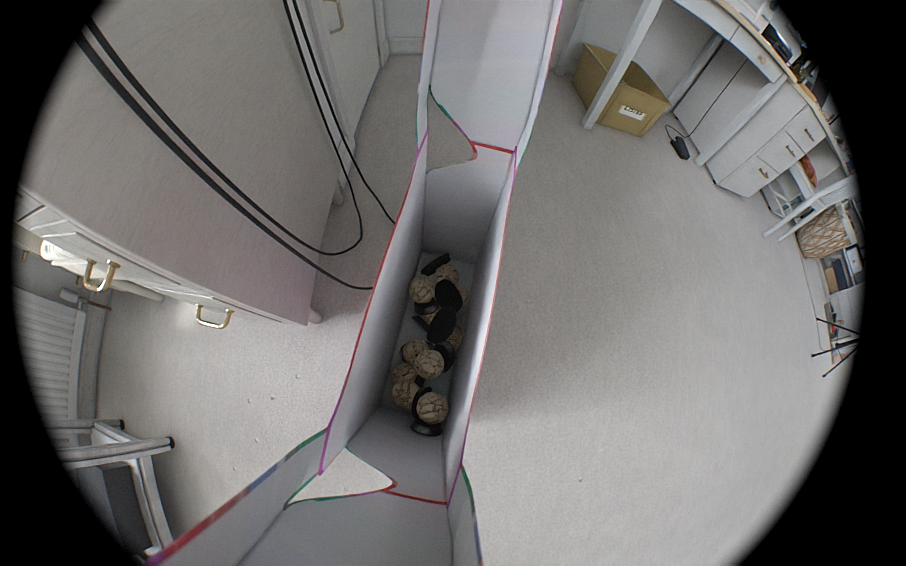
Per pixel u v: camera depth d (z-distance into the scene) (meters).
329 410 0.520
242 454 0.447
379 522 0.114
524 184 0.772
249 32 0.195
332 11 0.442
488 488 0.463
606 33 0.824
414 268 0.614
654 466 0.455
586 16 0.730
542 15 0.135
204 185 0.203
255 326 0.579
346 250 0.604
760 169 0.634
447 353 0.497
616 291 0.654
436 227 0.533
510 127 0.255
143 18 0.062
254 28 0.200
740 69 0.513
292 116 0.359
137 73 0.084
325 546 0.077
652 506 0.400
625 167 0.847
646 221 0.754
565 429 0.517
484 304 0.330
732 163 0.744
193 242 0.196
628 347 0.594
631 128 0.907
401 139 0.824
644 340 0.600
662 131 1.002
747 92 0.528
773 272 0.723
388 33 0.974
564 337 0.604
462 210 0.449
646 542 0.345
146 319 0.545
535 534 0.405
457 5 0.144
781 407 0.445
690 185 0.862
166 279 0.186
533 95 0.210
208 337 0.554
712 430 0.472
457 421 0.271
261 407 0.504
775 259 0.760
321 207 0.536
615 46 0.876
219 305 0.315
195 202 0.193
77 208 0.065
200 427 0.454
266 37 0.230
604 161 0.846
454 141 0.828
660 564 0.287
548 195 0.762
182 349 0.530
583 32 0.858
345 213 0.709
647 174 0.847
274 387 0.527
